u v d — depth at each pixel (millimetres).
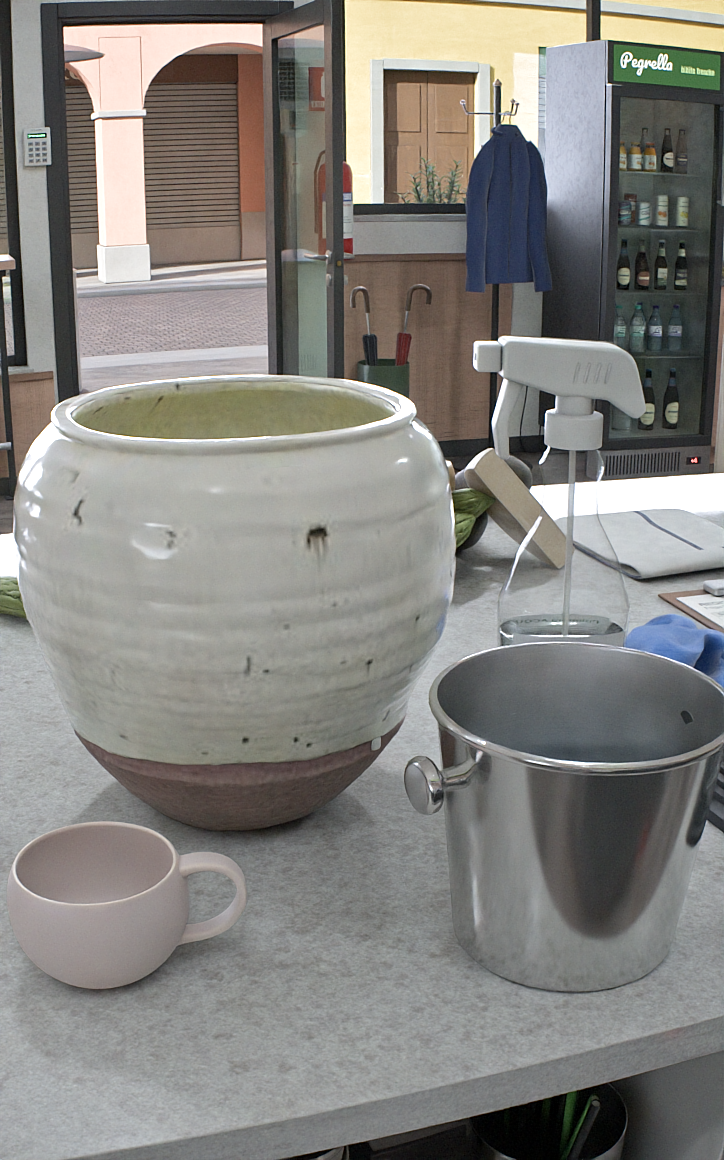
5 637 1076
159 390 792
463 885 624
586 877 575
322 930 668
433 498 681
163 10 4874
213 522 620
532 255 5354
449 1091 555
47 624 688
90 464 645
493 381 5641
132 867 668
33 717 923
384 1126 552
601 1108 825
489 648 1036
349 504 636
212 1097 547
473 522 1188
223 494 620
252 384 806
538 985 612
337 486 633
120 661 659
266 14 4992
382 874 719
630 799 554
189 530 622
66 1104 542
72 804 800
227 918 635
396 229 5522
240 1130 529
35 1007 607
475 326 5791
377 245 5527
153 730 682
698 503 1454
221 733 674
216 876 720
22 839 760
